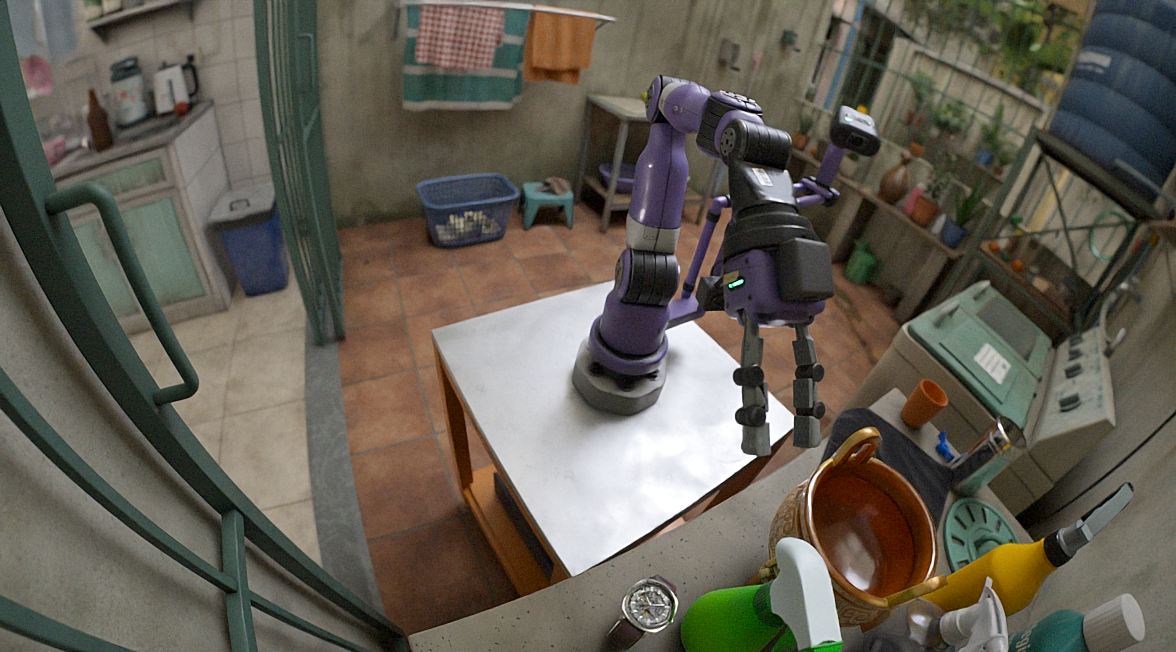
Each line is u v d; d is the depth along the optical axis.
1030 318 1.803
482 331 0.722
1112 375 0.675
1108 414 0.401
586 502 0.523
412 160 2.019
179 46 0.972
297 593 0.419
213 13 0.986
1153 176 0.767
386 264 1.878
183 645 0.157
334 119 1.653
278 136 1.020
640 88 2.389
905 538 0.326
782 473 0.497
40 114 0.629
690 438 0.633
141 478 0.189
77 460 0.103
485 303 1.801
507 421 0.594
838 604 0.263
